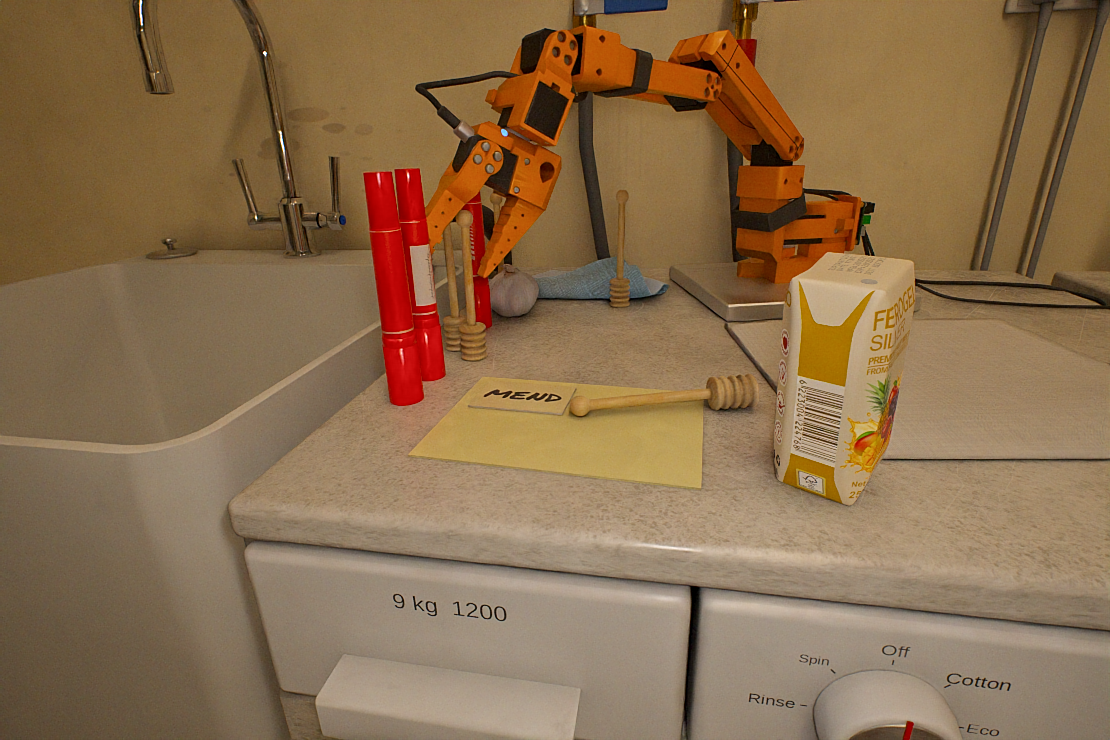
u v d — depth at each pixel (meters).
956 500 0.251
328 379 0.425
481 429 0.325
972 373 0.372
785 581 0.225
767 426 0.321
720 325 0.497
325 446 0.315
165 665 0.369
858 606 0.228
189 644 0.355
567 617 0.249
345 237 0.878
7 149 0.934
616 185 0.777
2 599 0.372
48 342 0.750
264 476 0.287
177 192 0.904
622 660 0.252
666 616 0.239
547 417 0.337
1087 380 0.353
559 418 0.335
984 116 0.672
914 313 0.513
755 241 0.551
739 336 0.456
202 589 0.339
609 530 0.239
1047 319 0.486
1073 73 0.643
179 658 0.362
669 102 0.474
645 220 0.786
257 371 0.840
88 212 0.948
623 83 0.408
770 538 0.231
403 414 0.350
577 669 0.259
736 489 0.264
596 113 0.750
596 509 0.253
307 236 0.819
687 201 0.767
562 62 0.378
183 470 0.308
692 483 0.268
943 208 0.714
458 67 0.761
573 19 0.665
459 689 0.265
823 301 0.217
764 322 0.484
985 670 0.220
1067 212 0.691
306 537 0.264
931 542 0.226
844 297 0.212
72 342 0.780
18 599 0.369
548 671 0.263
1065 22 0.628
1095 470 0.270
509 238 0.412
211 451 0.317
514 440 0.312
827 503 0.252
